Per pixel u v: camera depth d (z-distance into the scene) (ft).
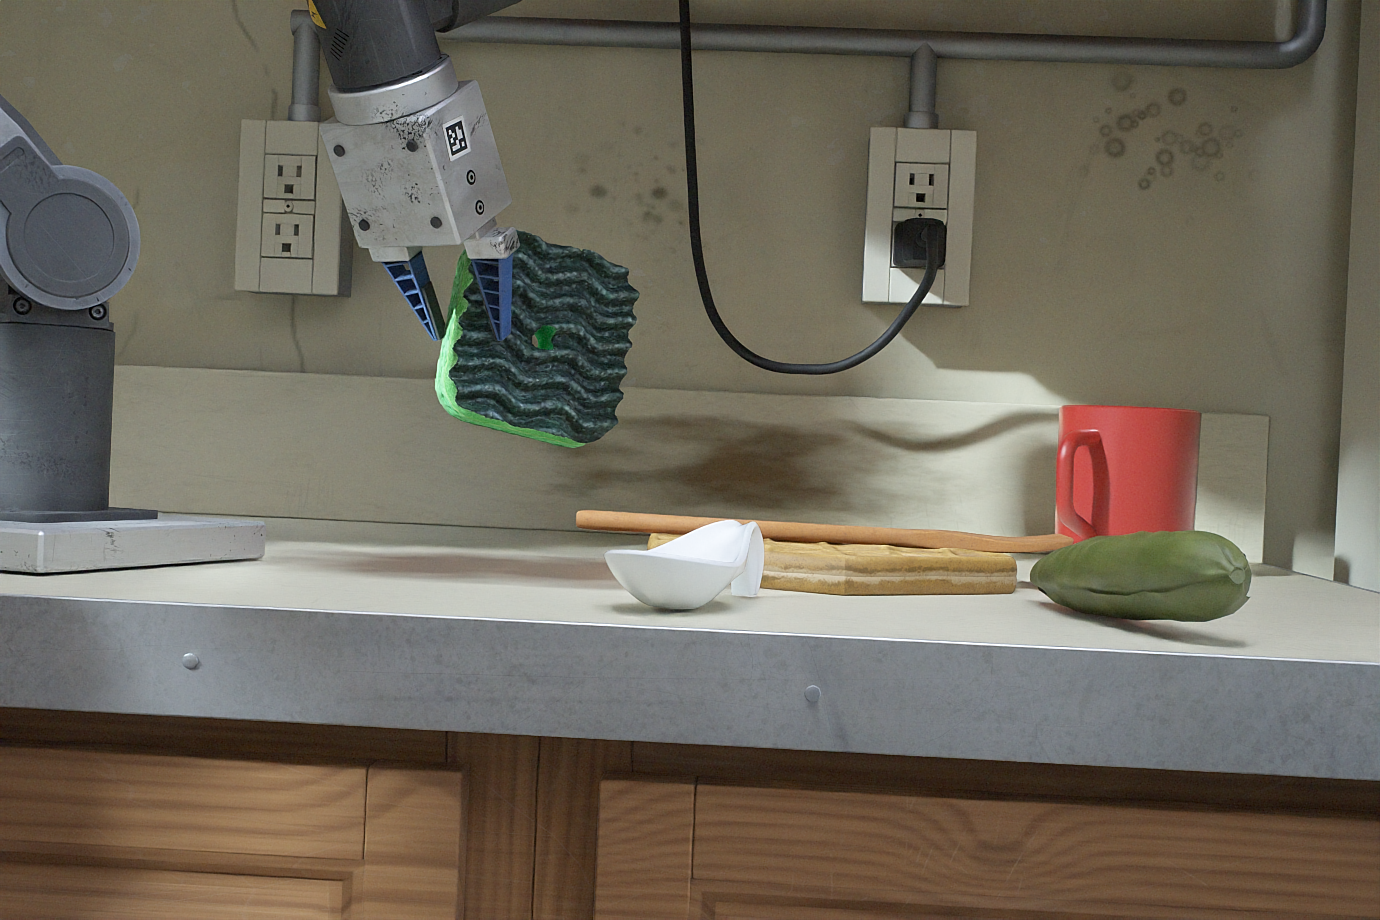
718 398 3.940
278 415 3.991
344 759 2.165
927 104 3.897
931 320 3.983
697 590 2.196
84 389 2.575
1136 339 3.960
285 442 3.991
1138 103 3.955
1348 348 3.731
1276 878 2.073
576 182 4.021
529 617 2.092
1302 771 2.001
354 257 4.048
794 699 2.030
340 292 3.946
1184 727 2.007
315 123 3.899
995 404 3.911
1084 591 2.358
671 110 4.008
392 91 2.868
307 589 2.318
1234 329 3.949
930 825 2.092
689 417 3.944
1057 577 2.435
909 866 2.094
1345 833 2.068
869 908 2.119
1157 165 3.954
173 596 2.150
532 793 2.182
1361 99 3.720
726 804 2.105
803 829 2.100
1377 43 3.634
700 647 2.035
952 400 3.983
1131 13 3.954
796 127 3.994
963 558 2.703
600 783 2.112
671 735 2.037
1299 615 2.606
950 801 2.091
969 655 2.019
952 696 2.020
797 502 3.934
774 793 2.101
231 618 2.062
